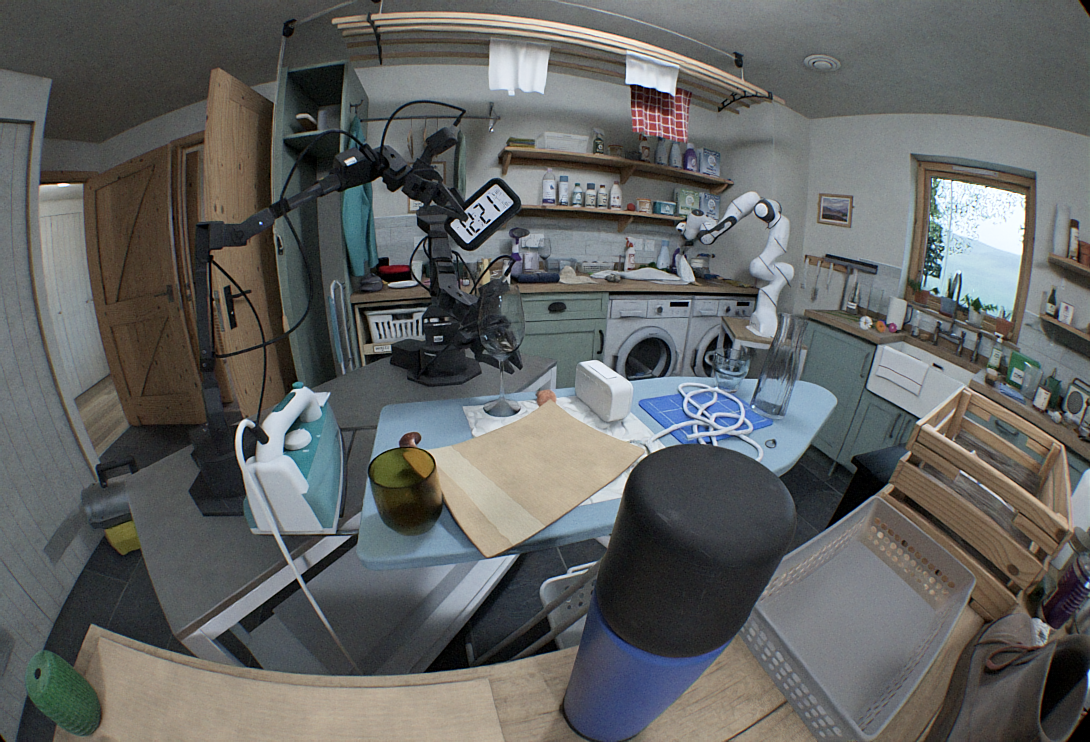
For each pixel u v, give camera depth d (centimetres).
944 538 24.1
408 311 176.2
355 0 93.0
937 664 13.2
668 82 130.2
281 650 65.0
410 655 73.8
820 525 135.9
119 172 116.4
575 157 206.9
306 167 164.4
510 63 121.8
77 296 195.5
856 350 151.4
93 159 103.8
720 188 243.2
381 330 177.4
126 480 41.1
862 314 184.4
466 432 59.5
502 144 209.0
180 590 27.2
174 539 34.3
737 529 9.8
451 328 95.8
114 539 78.8
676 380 81.1
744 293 222.7
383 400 83.1
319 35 114.0
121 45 42.5
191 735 9.8
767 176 204.3
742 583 9.2
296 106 134.0
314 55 133.3
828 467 174.7
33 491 44.5
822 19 75.1
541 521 40.8
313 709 17.7
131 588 71.5
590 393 66.9
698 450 14.1
